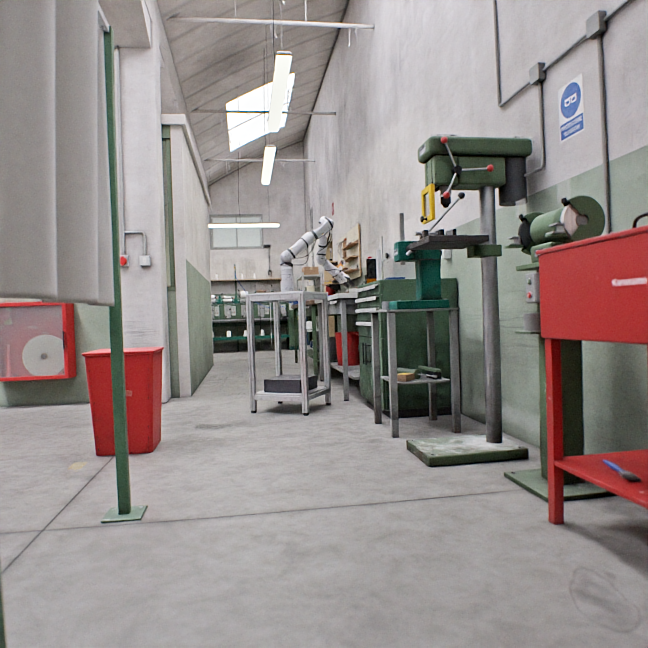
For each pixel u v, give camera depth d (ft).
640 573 4.447
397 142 15.902
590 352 7.281
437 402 11.754
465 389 11.601
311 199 36.025
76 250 4.882
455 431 10.028
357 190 21.659
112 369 6.223
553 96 7.882
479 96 10.342
